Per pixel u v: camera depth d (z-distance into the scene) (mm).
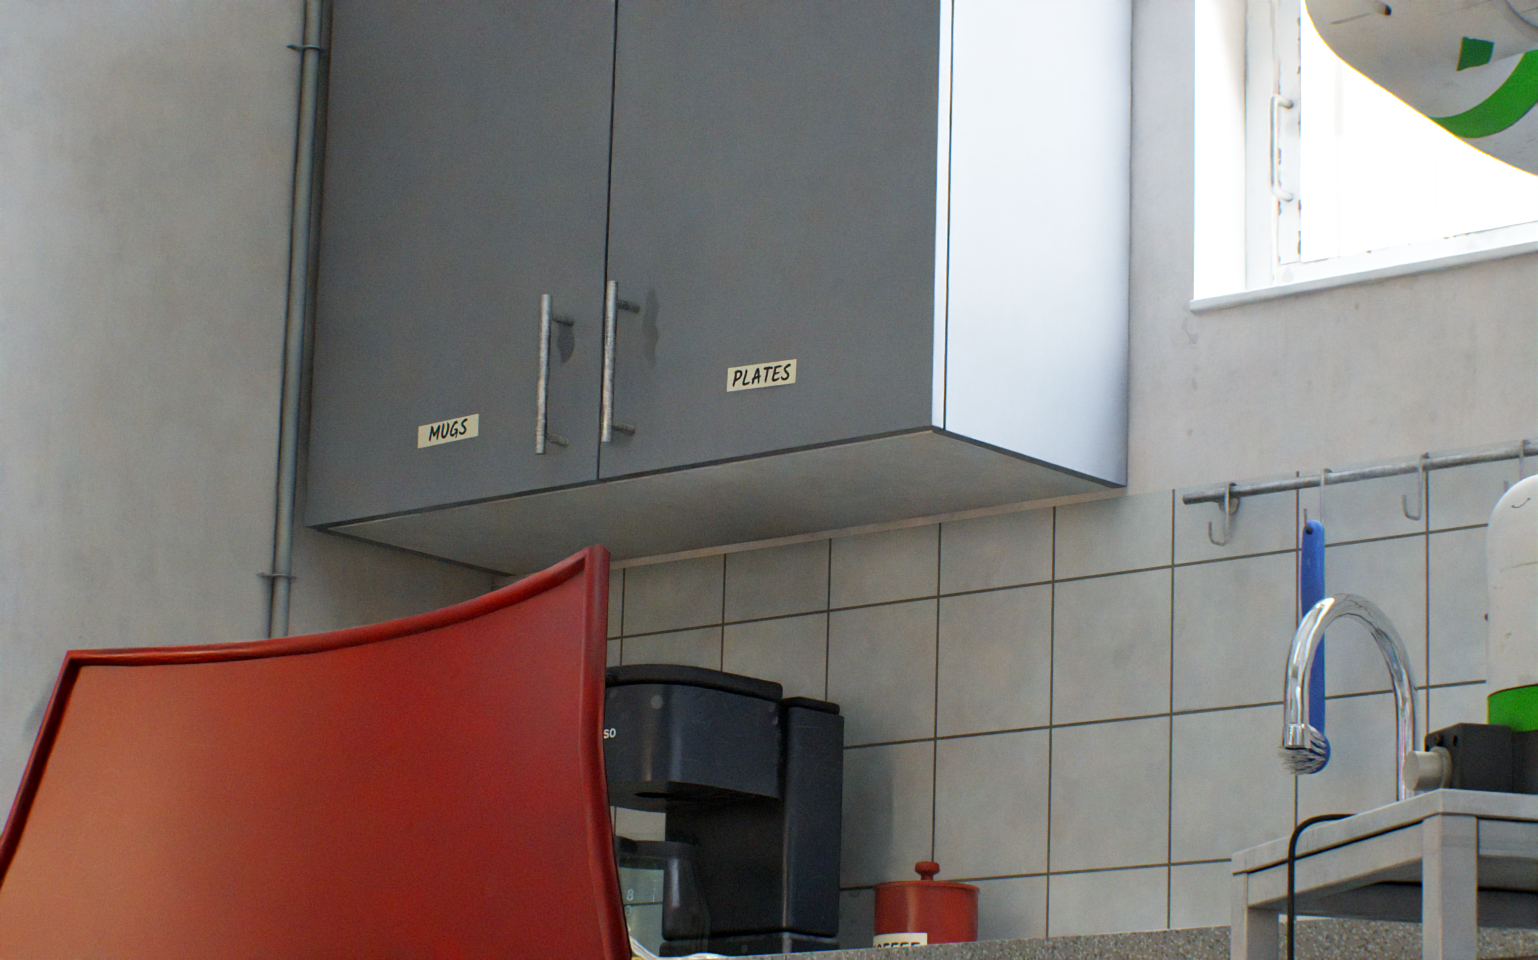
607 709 4225
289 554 4611
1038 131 4262
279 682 1606
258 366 4641
